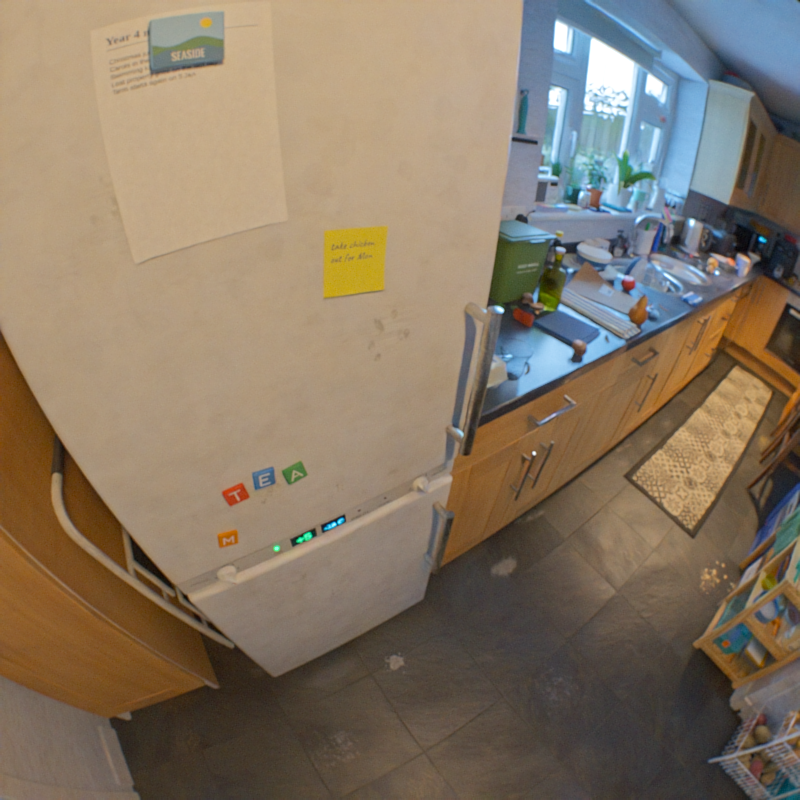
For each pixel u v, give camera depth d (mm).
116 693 747
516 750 943
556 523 1640
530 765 896
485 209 461
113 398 341
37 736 501
